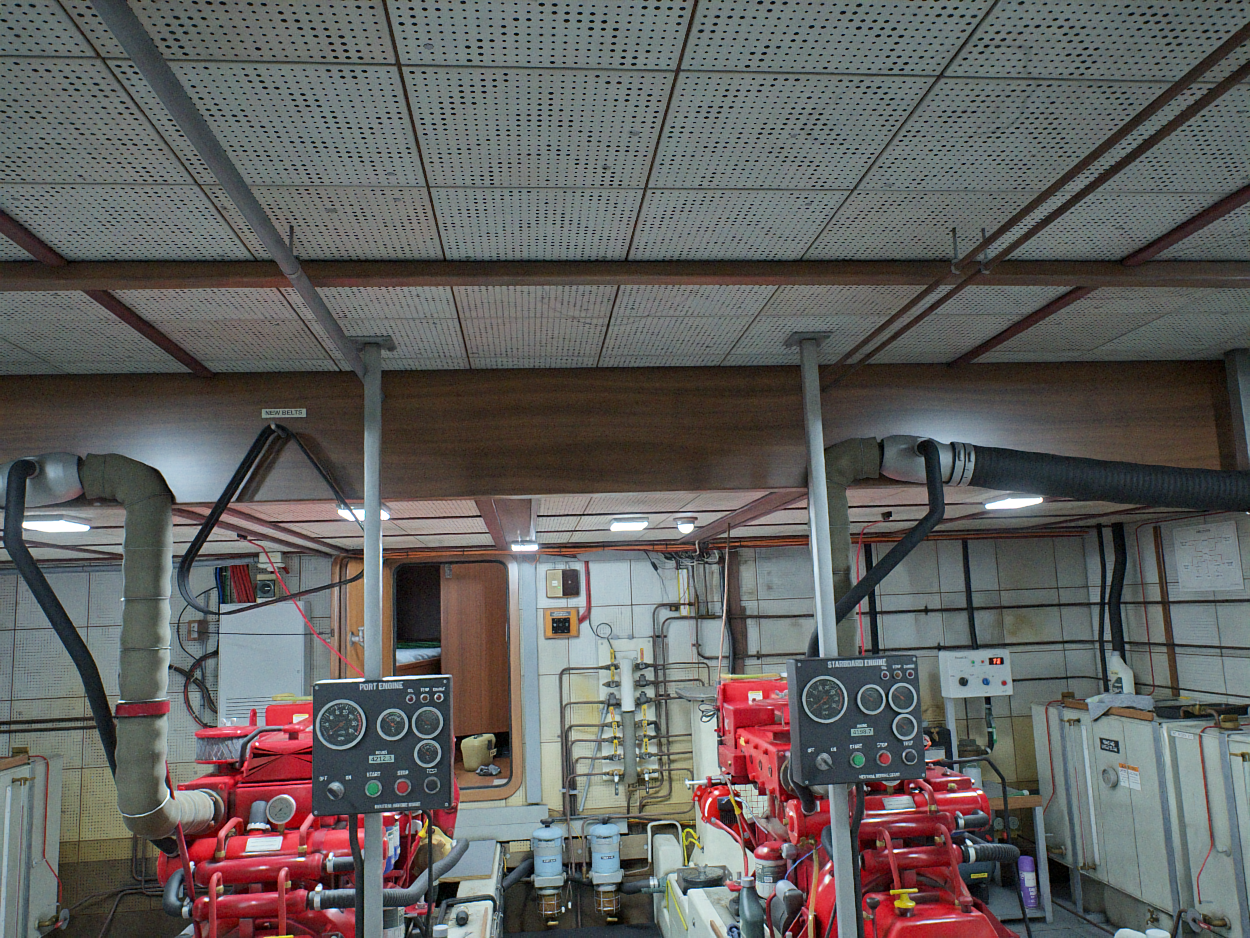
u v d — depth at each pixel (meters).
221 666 4.264
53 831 3.876
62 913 3.771
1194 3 1.001
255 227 1.276
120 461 2.174
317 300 1.590
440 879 3.748
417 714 1.891
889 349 2.332
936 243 1.650
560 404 2.368
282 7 0.948
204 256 1.575
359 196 1.376
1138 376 2.543
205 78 1.064
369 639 1.984
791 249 1.648
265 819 2.491
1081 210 1.532
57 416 2.238
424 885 2.596
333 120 1.164
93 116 1.134
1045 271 1.745
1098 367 2.535
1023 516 3.913
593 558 4.593
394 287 1.756
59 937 4.154
